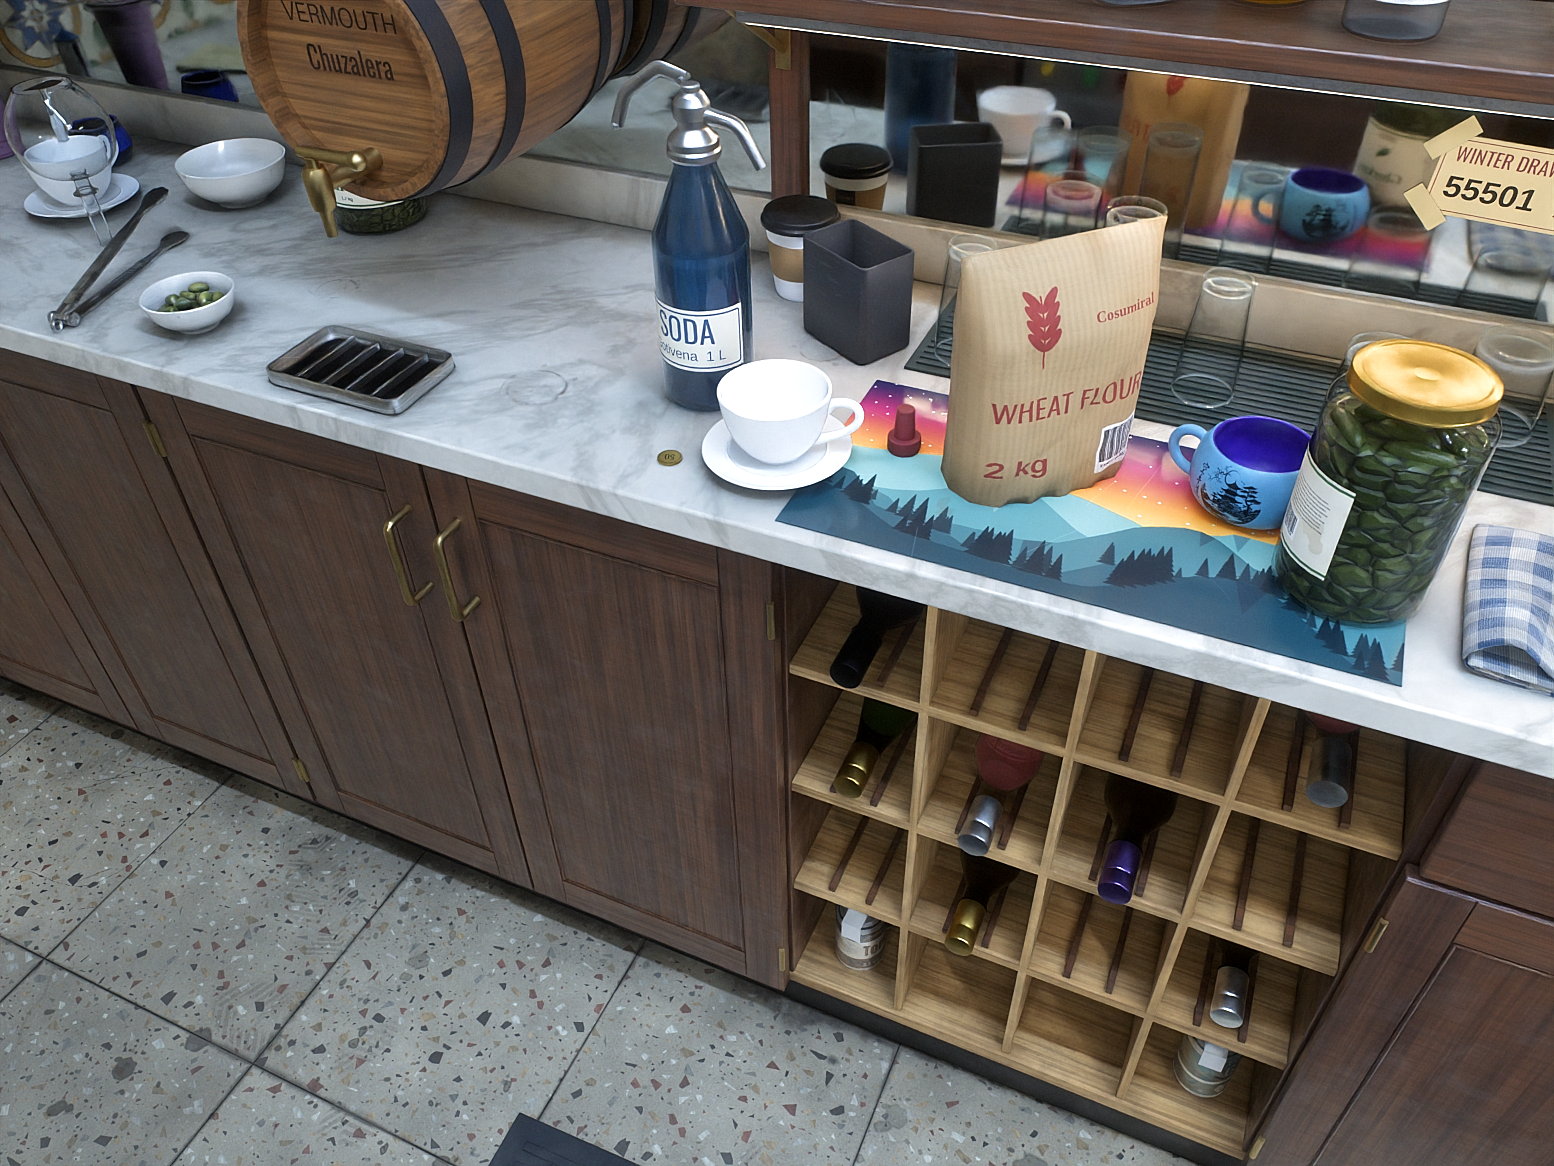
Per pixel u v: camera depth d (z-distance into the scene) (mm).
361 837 1883
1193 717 1120
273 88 1161
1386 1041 1127
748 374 1101
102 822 1912
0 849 1874
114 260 1456
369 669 1501
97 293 1381
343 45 1101
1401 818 1037
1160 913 1192
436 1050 1610
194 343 1296
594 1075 1580
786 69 1289
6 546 1721
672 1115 1537
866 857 1466
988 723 1129
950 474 1059
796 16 1042
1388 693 873
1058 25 957
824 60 1280
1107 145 1211
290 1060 1602
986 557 996
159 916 1777
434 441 1144
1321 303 1207
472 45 1076
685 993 1669
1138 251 963
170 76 1693
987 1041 1494
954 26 992
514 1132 1521
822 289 1233
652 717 1306
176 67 1678
